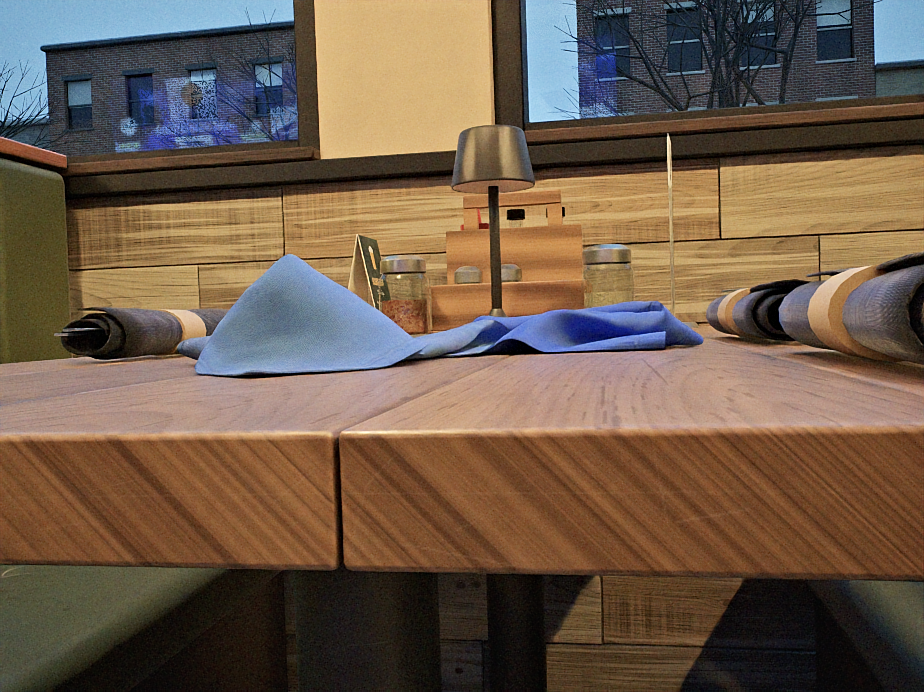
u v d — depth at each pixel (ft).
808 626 4.370
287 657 4.856
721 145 4.289
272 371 1.246
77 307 5.003
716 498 0.565
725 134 4.284
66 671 2.664
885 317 0.889
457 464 0.595
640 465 0.573
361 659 1.348
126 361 2.081
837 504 0.552
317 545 0.615
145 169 4.822
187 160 4.769
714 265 4.371
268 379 1.202
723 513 0.565
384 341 1.419
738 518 0.563
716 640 4.452
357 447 0.607
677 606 4.480
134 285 4.935
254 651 4.332
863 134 4.173
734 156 4.337
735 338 2.246
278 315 1.396
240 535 0.625
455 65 4.605
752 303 1.802
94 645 2.823
